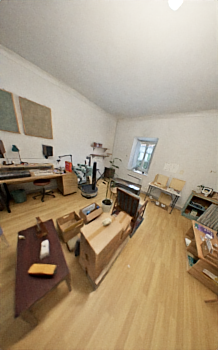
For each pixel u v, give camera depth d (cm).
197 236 133.8
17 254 73.3
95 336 65.9
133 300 88.2
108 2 69.9
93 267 77.0
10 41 113.2
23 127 176.1
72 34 98.8
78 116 251.8
